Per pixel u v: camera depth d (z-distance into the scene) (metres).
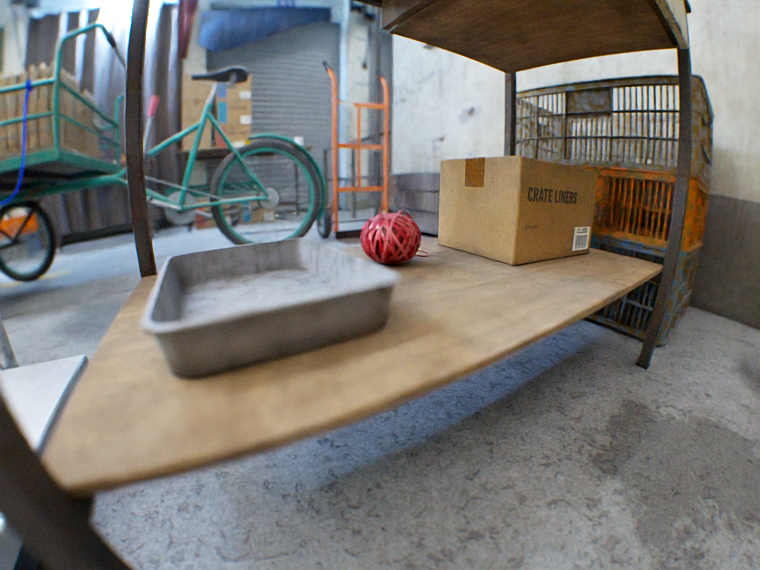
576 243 0.561
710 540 0.199
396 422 0.467
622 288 0.378
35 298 0.911
